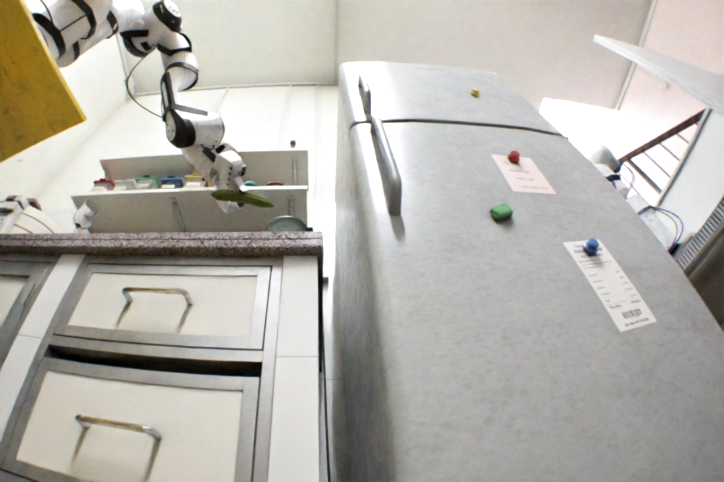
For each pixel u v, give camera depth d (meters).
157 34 0.935
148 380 0.450
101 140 2.169
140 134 2.199
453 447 0.285
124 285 0.578
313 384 0.457
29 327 0.494
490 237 0.482
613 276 0.422
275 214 1.401
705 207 1.266
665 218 1.558
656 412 0.273
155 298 0.560
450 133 0.717
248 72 2.743
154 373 0.459
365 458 0.490
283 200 1.354
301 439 0.401
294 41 2.578
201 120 0.956
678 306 0.377
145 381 0.449
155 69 2.666
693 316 0.364
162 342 0.497
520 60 2.626
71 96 0.478
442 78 0.994
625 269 0.431
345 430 0.892
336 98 2.573
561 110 3.763
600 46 2.446
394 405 0.329
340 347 1.087
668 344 0.332
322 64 2.715
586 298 0.397
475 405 0.312
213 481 0.359
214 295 0.569
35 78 0.444
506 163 0.635
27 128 0.503
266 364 0.480
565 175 0.614
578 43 2.458
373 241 0.498
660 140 1.677
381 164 0.632
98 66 2.205
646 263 0.442
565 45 2.487
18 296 0.544
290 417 0.422
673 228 1.498
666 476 0.220
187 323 0.527
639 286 0.406
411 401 0.324
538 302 0.396
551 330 0.365
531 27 2.417
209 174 1.032
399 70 1.032
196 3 2.323
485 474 0.262
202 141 0.985
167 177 1.603
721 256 0.731
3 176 1.419
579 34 2.401
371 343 0.465
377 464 0.384
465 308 0.398
